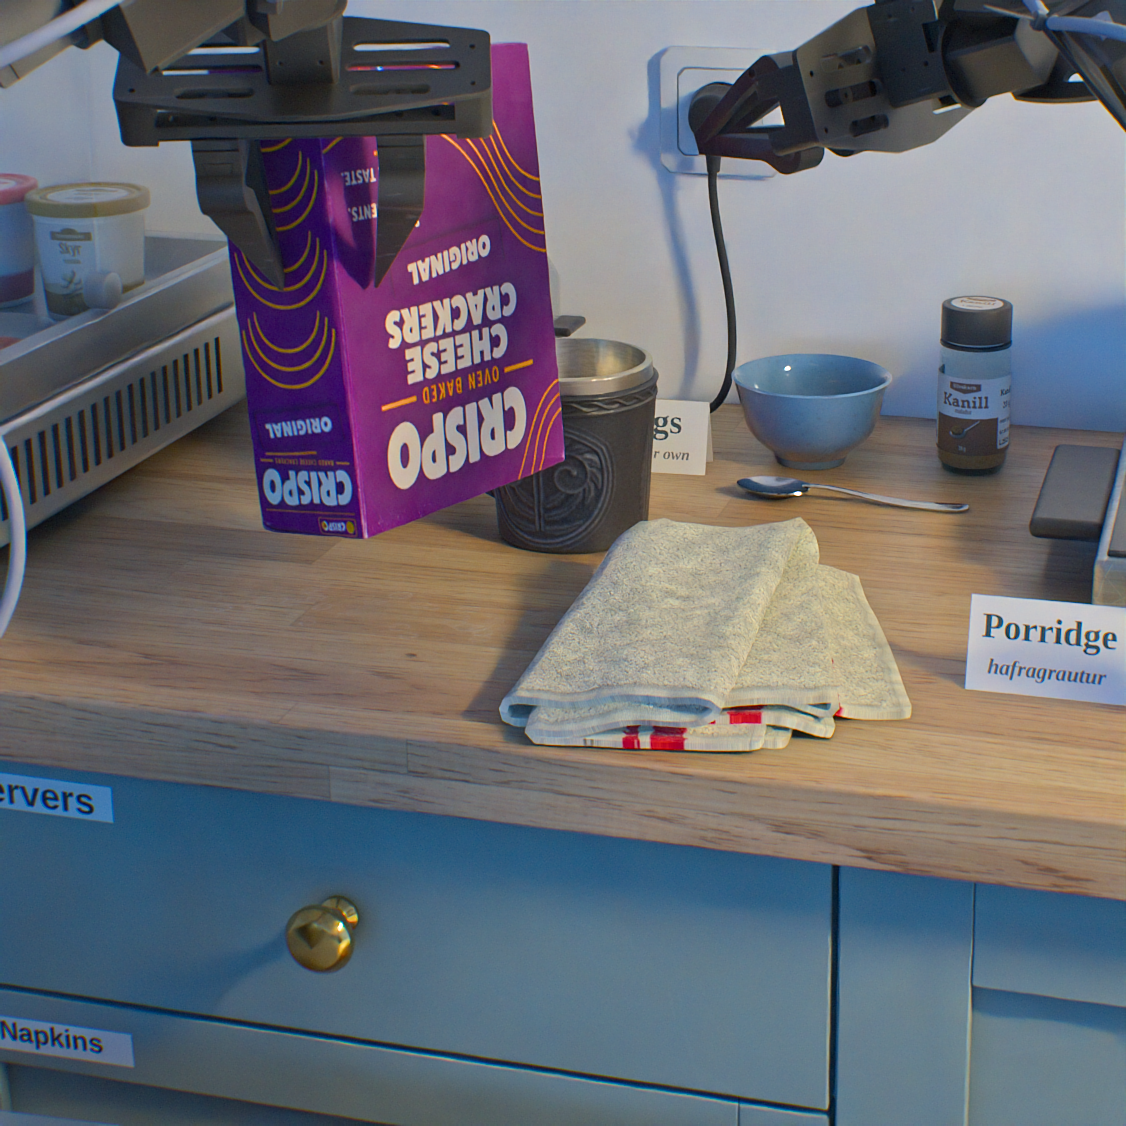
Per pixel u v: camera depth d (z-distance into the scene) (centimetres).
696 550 109.8
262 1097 107.6
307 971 104.9
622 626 102.4
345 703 101.1
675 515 126.2
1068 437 140.6
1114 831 90.0
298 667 105.1
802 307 145.4
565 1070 103.2
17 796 106.4
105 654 106.7
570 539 119.4
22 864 107.5
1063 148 138.1
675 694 95.4
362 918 103.2
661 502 128.4
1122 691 100.8
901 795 92.2
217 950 105.9
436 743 97.3
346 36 89.1
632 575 107.1
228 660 105.9
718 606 103.7
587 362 125.3
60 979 108.9
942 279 142.4
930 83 93.8
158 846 105.1
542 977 101.5
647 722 95.5
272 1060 106.9
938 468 134.5
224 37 88.9
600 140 145.9
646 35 143.1
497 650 107.1
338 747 98.6
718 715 94.9
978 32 92.4
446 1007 103.4
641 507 121.4
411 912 102.4
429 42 89.4
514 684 103.1
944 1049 97.1
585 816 96.3
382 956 103.5
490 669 104.8
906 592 114.5
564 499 118.7
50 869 107.2
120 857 105.9
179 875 105.3
